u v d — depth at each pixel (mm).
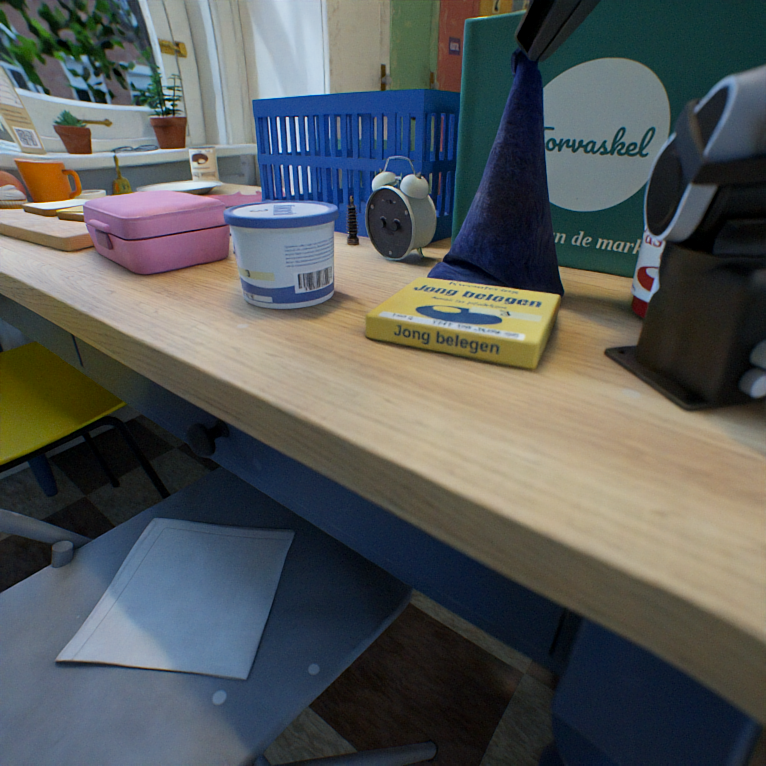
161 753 391
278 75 1540
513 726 803
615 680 237
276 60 1521
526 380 328
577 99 504
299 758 763
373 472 265
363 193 1030
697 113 259
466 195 620
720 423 280
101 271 580
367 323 385
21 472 1406
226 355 364
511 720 812
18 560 1119
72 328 495
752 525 207
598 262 562
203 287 515
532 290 465
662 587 181
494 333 345
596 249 558
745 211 265
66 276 564
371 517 350
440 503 241
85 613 500
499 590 294
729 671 178
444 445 262
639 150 491
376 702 842
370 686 869
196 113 1661
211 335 398
